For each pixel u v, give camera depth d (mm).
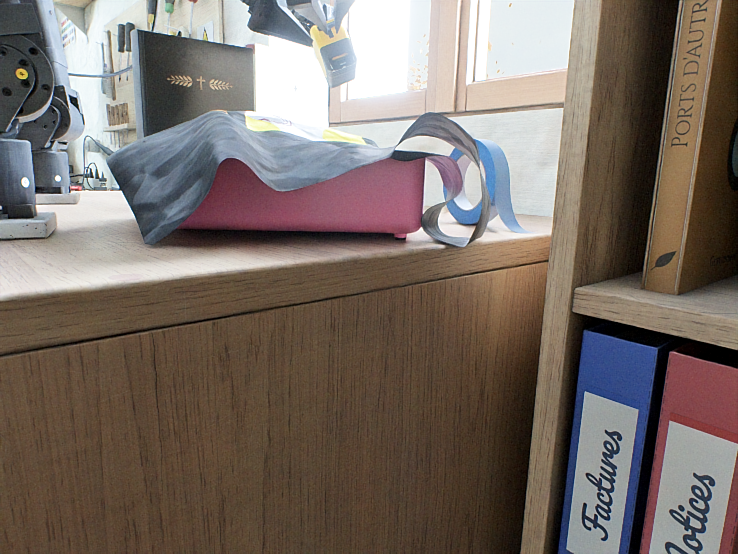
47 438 242
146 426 272
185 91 651
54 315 235
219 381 295
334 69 655
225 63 673
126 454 267
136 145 399
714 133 377
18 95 365
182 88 648
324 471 361
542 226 579
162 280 265
